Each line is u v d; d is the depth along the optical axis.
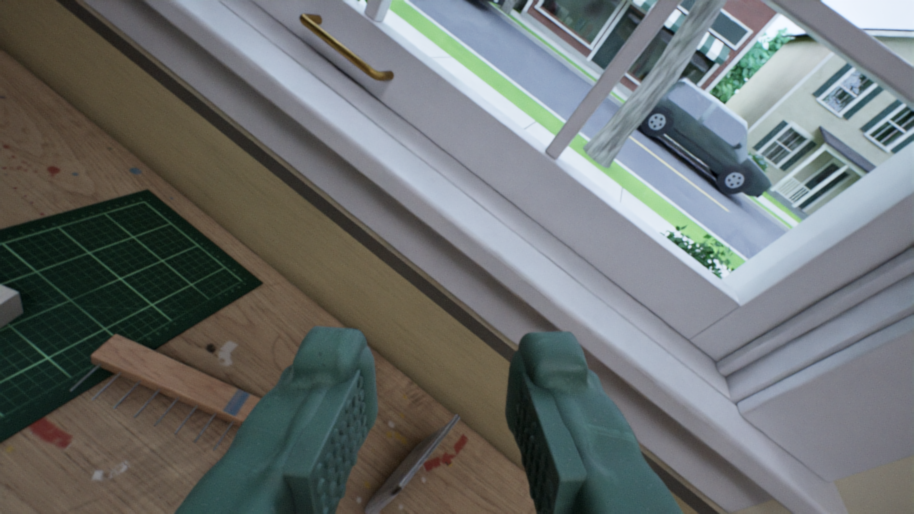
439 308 0.529
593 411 0.090
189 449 0.400
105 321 0.437
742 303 0.430
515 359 0.103
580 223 0.458
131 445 0.380
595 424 0.086
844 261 0.376
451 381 0.581
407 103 0.475
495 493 0.533
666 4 0.350
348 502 0.439
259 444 0.080
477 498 0.516
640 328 0.431
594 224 0.452
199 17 0.406
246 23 0.453
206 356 0.467
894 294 0.349
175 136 0.582
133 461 0.373
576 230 0.463
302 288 0.620
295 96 0.399
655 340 0.430
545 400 0.091
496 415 0.576
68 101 0.642
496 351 0.523
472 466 0.543
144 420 0.397
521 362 0.101
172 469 0.383
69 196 0.515
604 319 0.405
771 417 0.398
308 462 0.074
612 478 0.074
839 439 0.382
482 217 0.421
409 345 0.582
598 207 0.442
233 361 0.478
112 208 0.530
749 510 0.478
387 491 0.411
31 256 0.443
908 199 0.340
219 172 0.579
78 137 0.582
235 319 0.515
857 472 0.389
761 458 0.377
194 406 0.422
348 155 0.403
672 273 0.442
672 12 0.352
